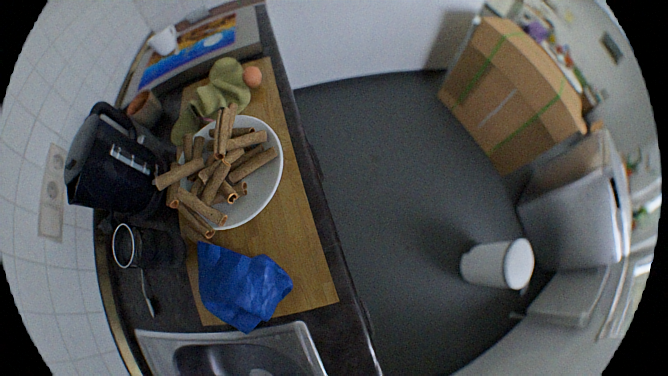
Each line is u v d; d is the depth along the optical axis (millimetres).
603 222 356
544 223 884
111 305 234
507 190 1237
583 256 531
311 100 1448
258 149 335
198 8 594
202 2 574
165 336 246
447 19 991
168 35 383
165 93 435
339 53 1200
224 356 363
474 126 1300
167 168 351
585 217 512
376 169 1279
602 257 345
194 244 314
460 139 1365
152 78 406
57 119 154
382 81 1524
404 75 1553
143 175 275
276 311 284
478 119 1237
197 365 295
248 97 402
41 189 108
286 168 360
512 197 1218
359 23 991
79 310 132
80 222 230
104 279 250
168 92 436
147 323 253
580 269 599
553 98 583
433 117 1420
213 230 285
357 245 1135
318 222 331
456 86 1254
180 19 596
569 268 678
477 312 966
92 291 199
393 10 918
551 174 928
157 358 227
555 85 564
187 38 462
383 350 927
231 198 289
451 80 1262
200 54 420
